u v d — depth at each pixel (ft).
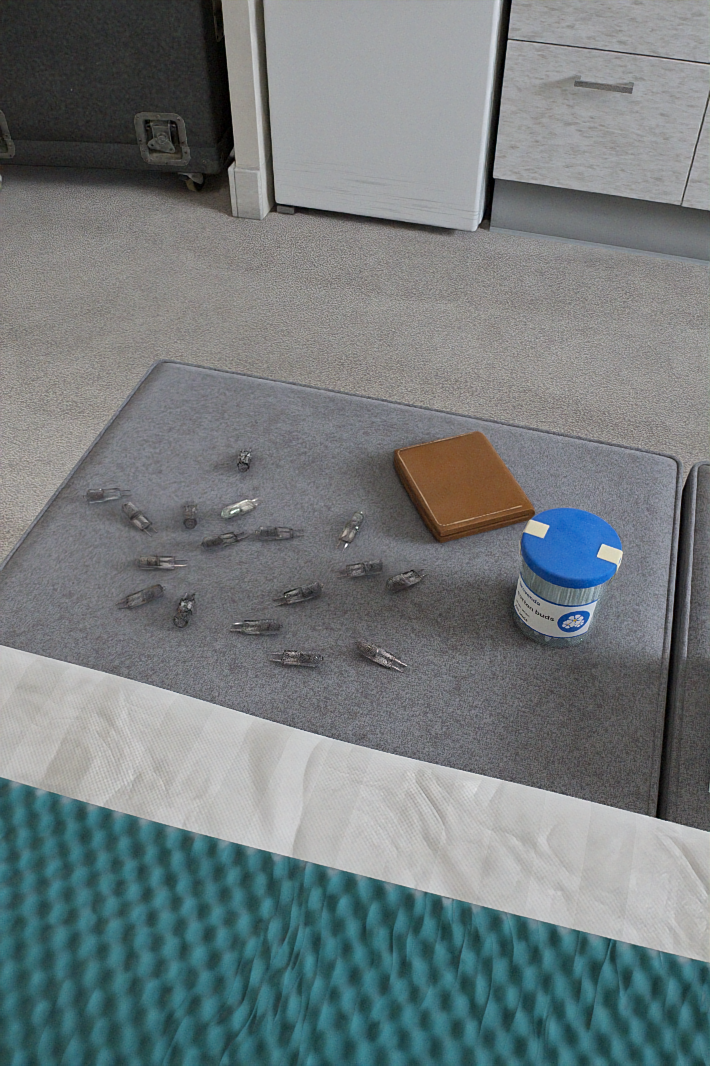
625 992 1.064
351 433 2.840
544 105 5.853
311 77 6.099
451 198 6.438
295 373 5.550
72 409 5.308
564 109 5.834
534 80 5.759
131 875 1.159
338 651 2.263
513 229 6.728
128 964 1.065
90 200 7.135
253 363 5.620
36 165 6.950
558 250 6.603
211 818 1.291
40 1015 1.024
